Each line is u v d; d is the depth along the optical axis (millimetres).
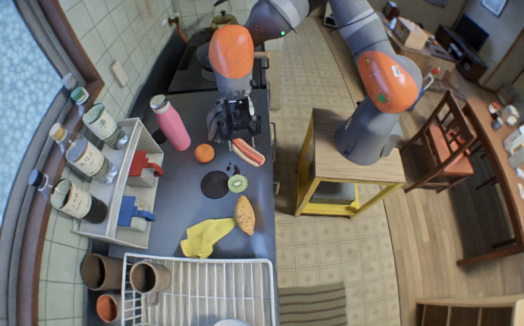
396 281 1145
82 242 420
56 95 382
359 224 1356
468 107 1060
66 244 359
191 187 627
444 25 2633
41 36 272
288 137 1702
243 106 582
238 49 483
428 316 948
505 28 1457
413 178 1529
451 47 2544
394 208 1407
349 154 841
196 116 767
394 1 2486
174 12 982
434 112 1124
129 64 655
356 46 528
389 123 670
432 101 2033
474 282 1049
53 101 374
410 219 1360
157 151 665
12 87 231
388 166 829
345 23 503
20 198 267
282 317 1060
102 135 422
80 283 373
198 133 728
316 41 2499
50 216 322
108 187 441
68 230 375
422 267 1175
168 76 1004
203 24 1086
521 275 956
